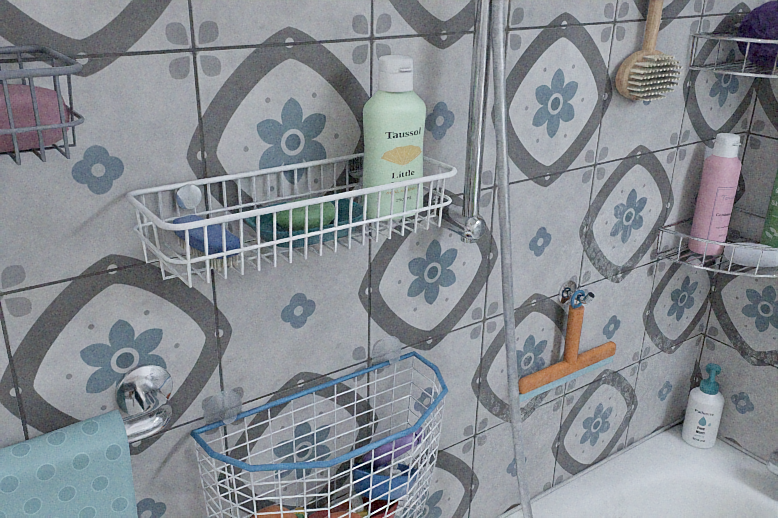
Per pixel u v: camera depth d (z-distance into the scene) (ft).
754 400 4.634
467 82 2.972
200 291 2.583
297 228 2.433
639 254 4.108
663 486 4.572
